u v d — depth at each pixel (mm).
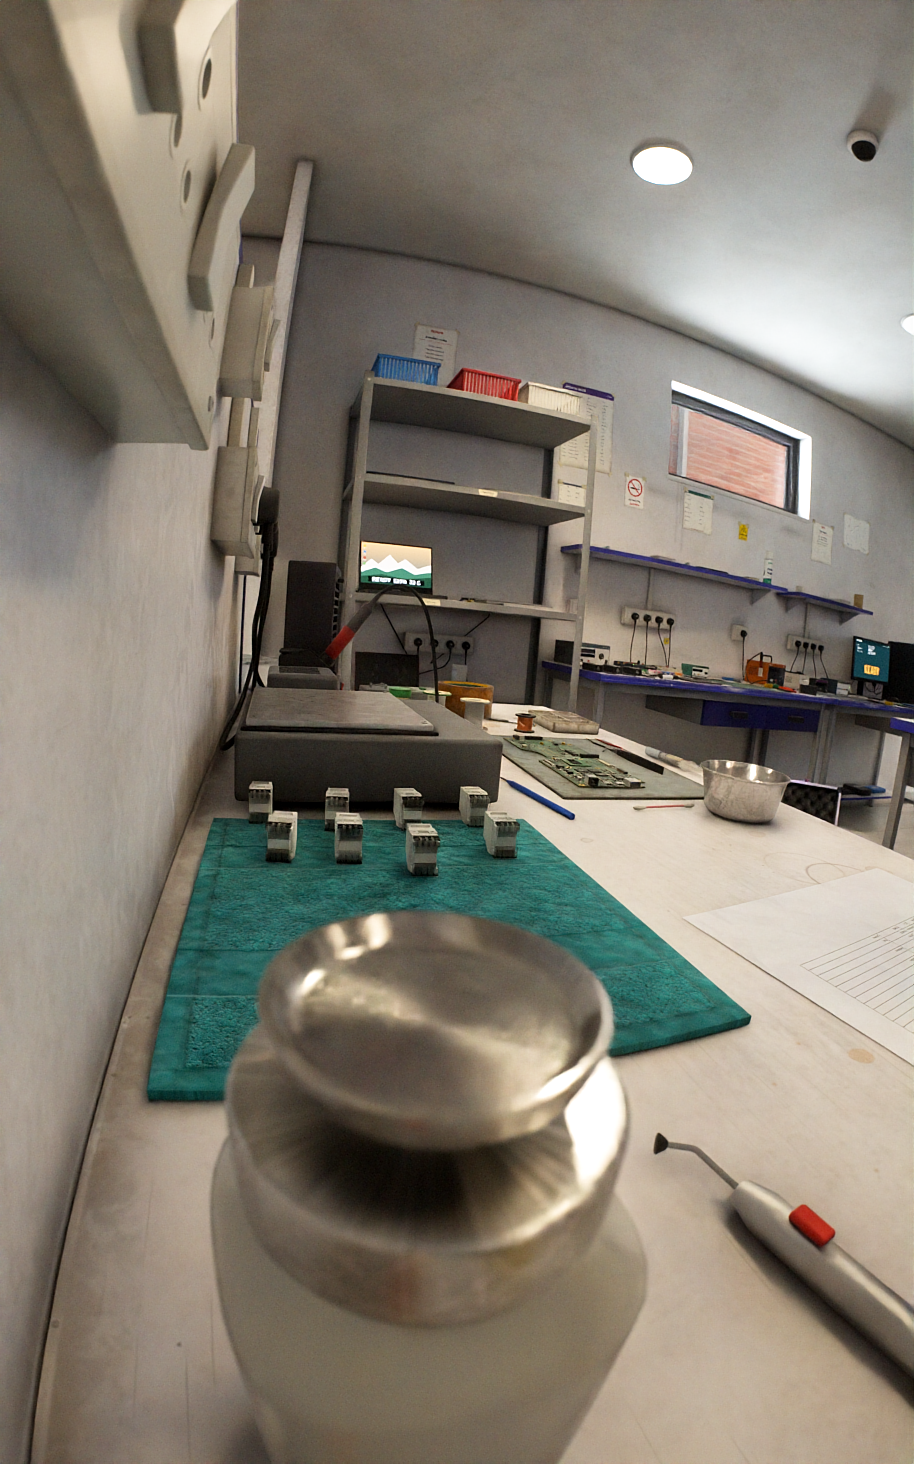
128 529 218
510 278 2627
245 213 2060
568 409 2442
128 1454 66
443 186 1912
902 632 3864
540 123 1491
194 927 277
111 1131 154
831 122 1134
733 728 3516
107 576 196
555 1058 56
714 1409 86
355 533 2246
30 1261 92
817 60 912
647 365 2917
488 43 1140
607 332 2820
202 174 100
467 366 2674
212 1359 93
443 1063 55
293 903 316
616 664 3070
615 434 2948
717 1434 80
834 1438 71
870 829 3441
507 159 1712
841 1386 83
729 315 2604
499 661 3017
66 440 136
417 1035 60
